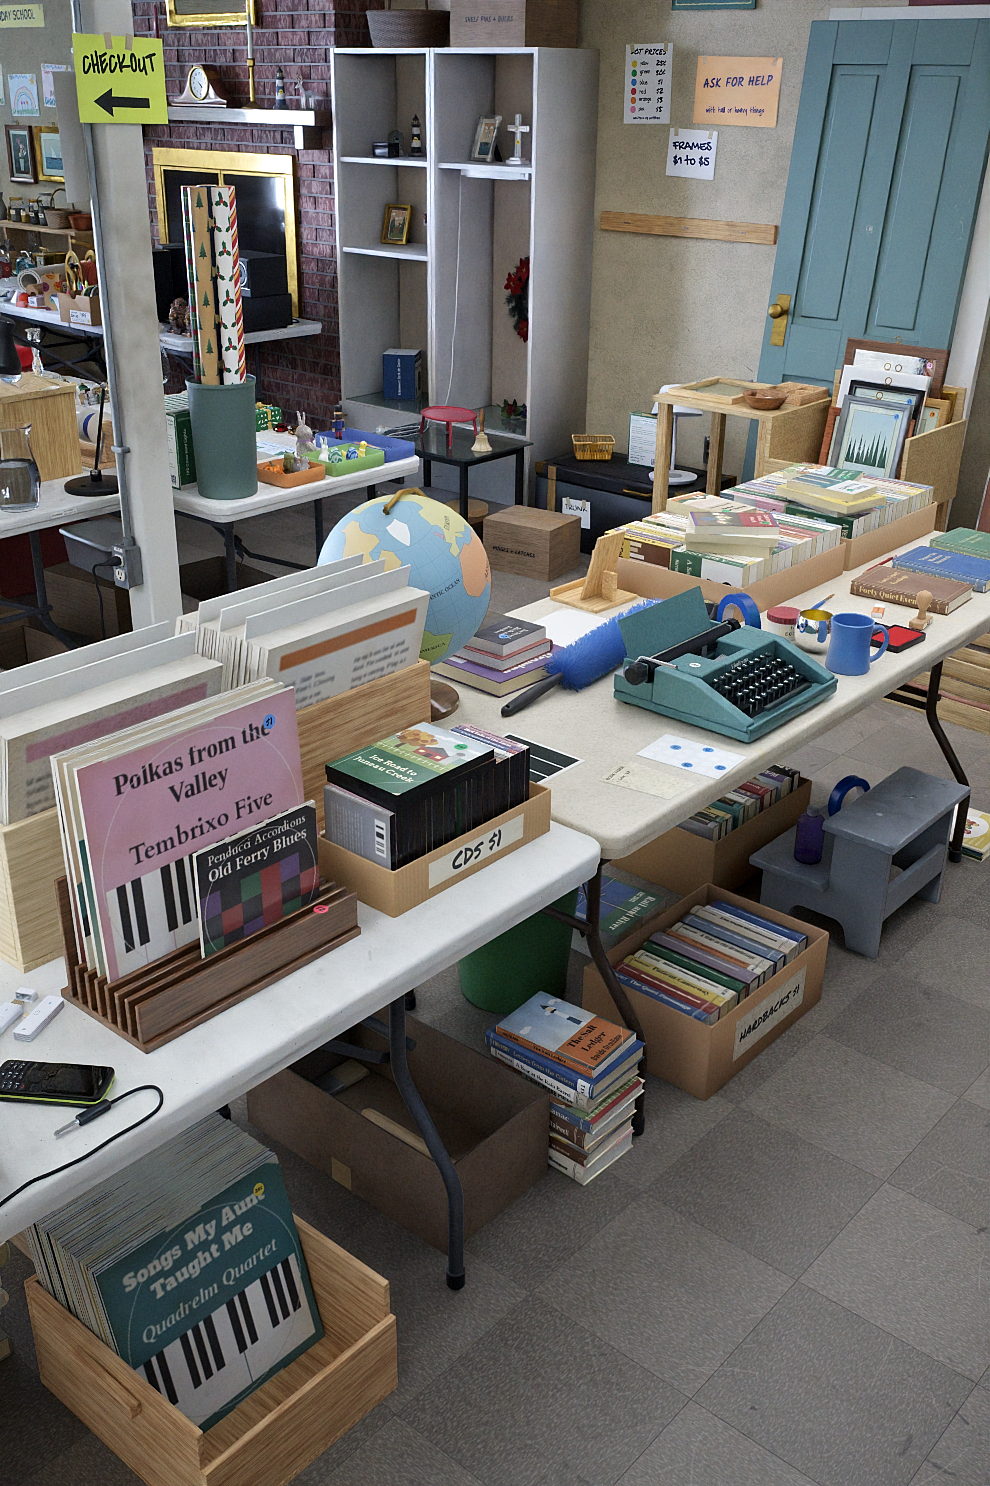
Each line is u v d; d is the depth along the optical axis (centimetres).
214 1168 206.4
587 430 617.1
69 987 169.6
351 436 434.3
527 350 623.7
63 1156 146.8
